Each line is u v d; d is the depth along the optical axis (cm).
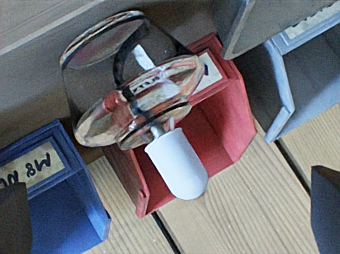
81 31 49.2
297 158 84.2
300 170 84.1
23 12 42.5
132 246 81.3
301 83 80.4
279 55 64.5
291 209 83.0
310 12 60.4
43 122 61.2
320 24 64.8
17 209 12.7
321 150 84.6
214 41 64.2
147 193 65.8
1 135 58.5
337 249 12.0
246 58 72.2
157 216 83.5
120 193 82.4
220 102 71.6
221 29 57.2
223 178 83.3
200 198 82.7
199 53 63.7
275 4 60.1
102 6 47.6
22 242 13.0
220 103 71.8
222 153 78.3
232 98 67.8
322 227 12.7
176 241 81.7
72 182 73.3
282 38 64.7
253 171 83.6
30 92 53.8
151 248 81.3
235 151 75.5
